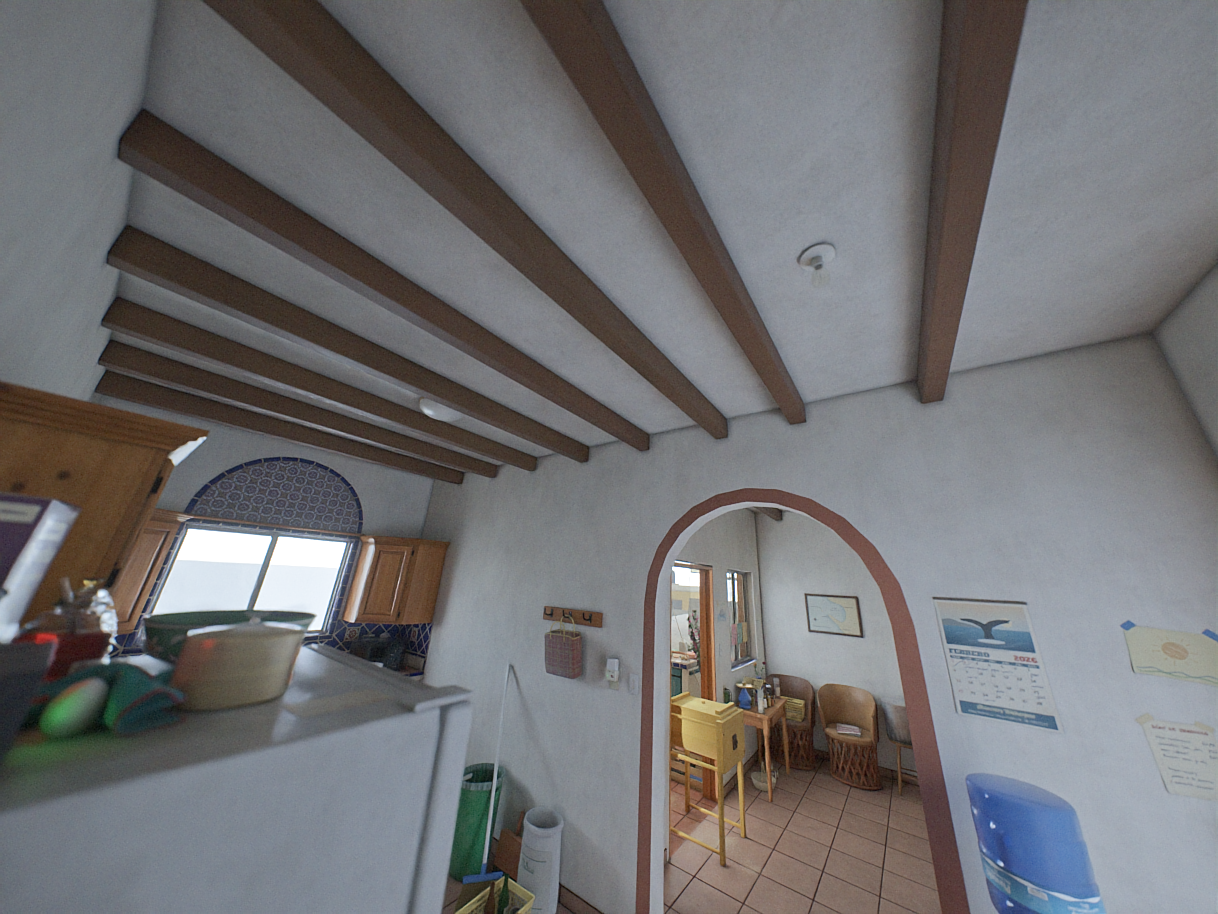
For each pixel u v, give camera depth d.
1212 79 0.822
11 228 0.701
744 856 2.759
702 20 0.779
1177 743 1.261
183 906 0.363
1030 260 1.279
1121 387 1.580
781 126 0.949
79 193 0.887
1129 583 1.417
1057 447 1.636
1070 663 1.440
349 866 0.468
